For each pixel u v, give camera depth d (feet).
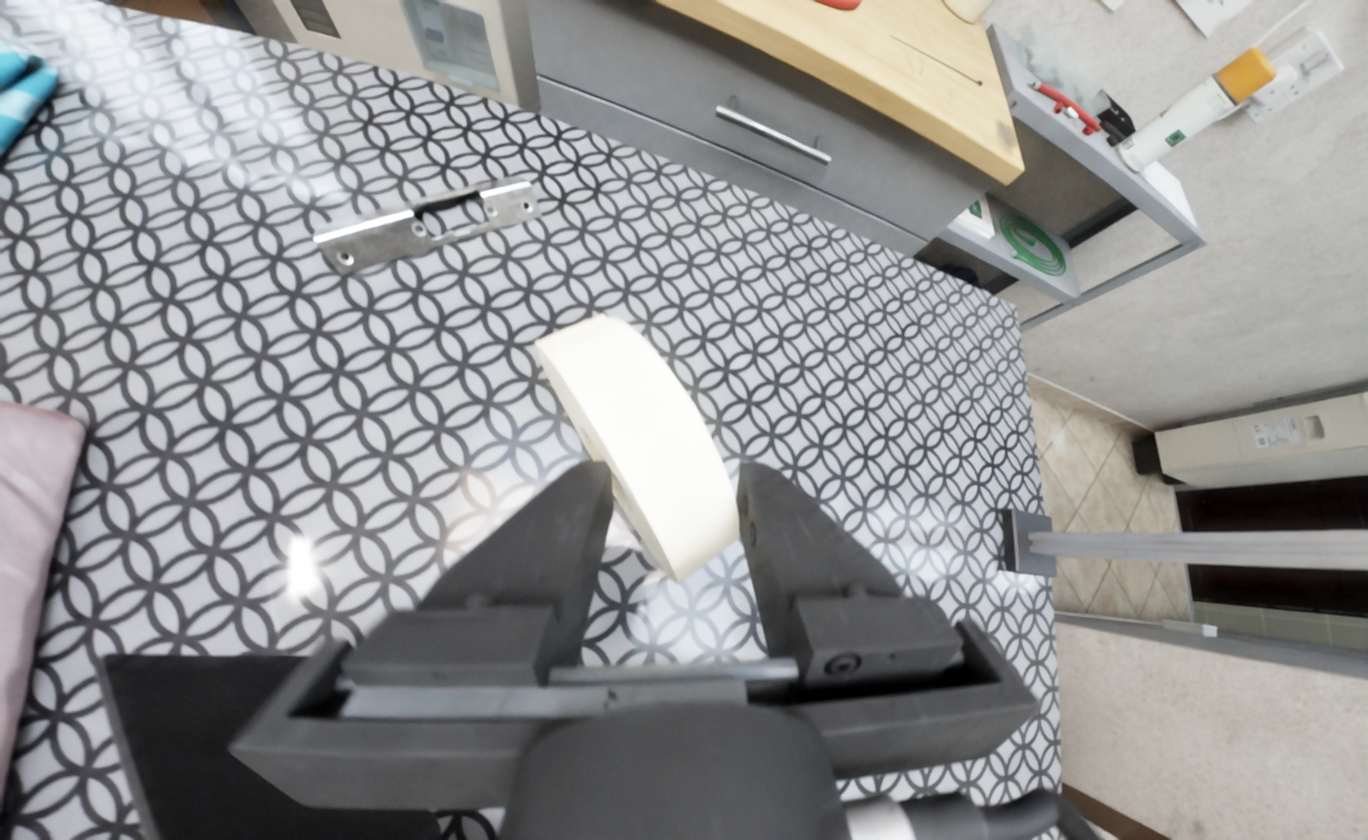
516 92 1.953
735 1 1.075
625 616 0.705
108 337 0.557
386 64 1.849
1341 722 1.327
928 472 1.015
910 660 0.230
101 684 0.292
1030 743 0.900
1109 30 1.692
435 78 1.908
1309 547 0.524
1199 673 1.904
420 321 0.728
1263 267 2.675
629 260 0.904
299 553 0.580
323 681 0.197
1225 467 4.706
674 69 1.321
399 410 0.678
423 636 0.205
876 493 0.945
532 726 0.184
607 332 0.431
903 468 0.991
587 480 0.404
